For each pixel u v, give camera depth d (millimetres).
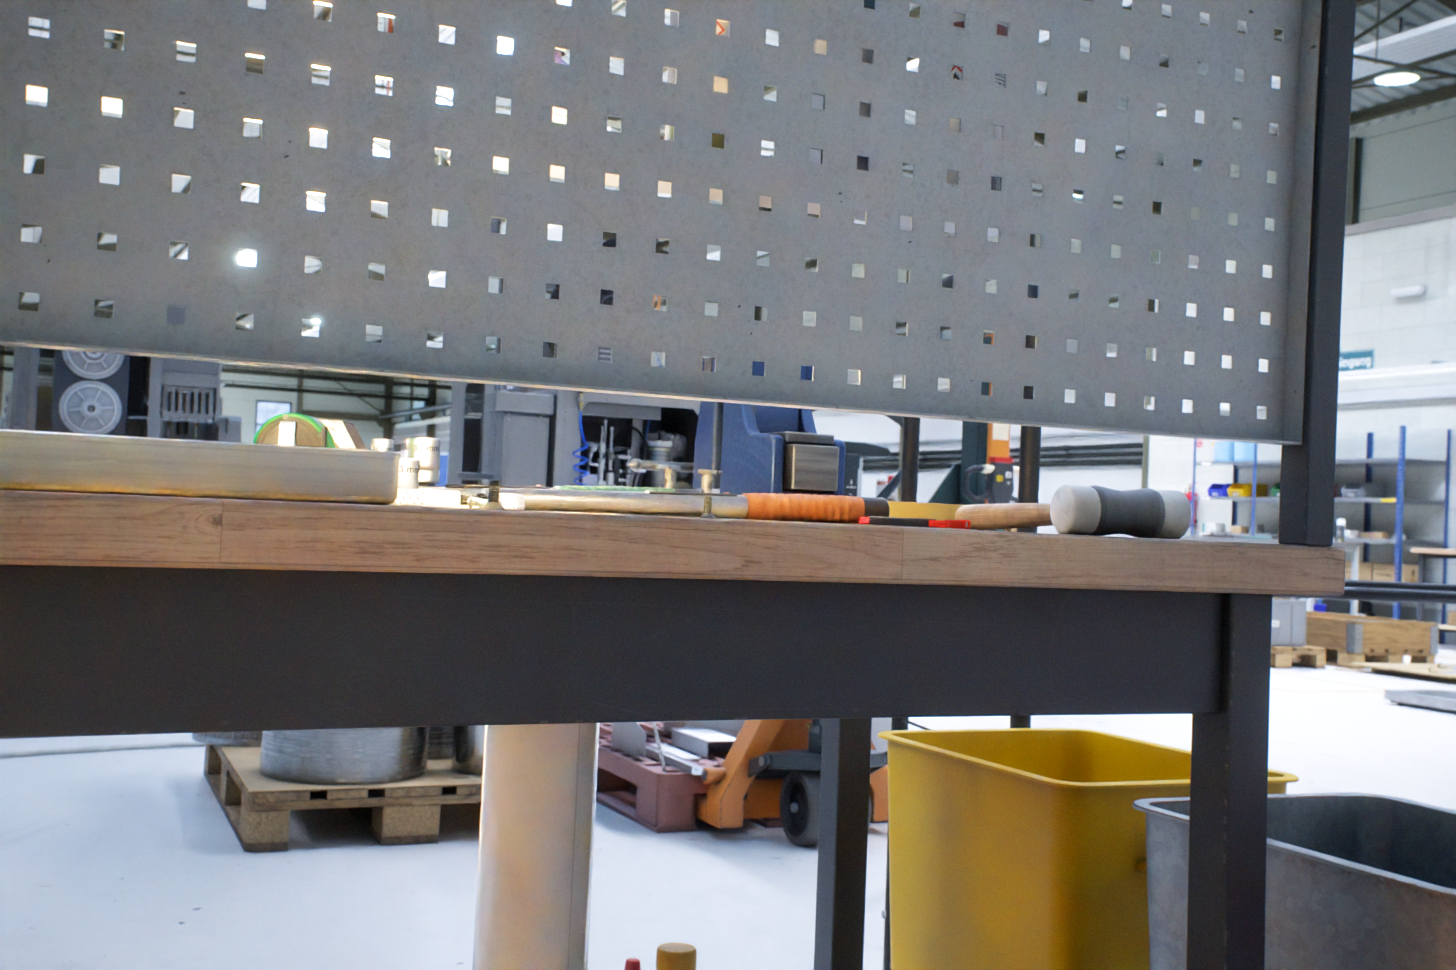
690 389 1072
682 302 1070
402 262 987
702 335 1076
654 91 1061
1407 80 19854
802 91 1110
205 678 960
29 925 3237
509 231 1017
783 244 1103
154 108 926
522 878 1515
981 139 1174
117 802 4530
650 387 1059
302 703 984
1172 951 1531
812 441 1766
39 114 901
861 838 1862
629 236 1053
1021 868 1744
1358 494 15334
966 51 1169
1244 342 1283
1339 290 1294
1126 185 1232
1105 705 1253
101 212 914
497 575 1038
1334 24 1290
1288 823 1662
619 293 1050
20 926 3229
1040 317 1197
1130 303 1234
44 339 901
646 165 1058
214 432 10171
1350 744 7054
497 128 1014
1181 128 1255
